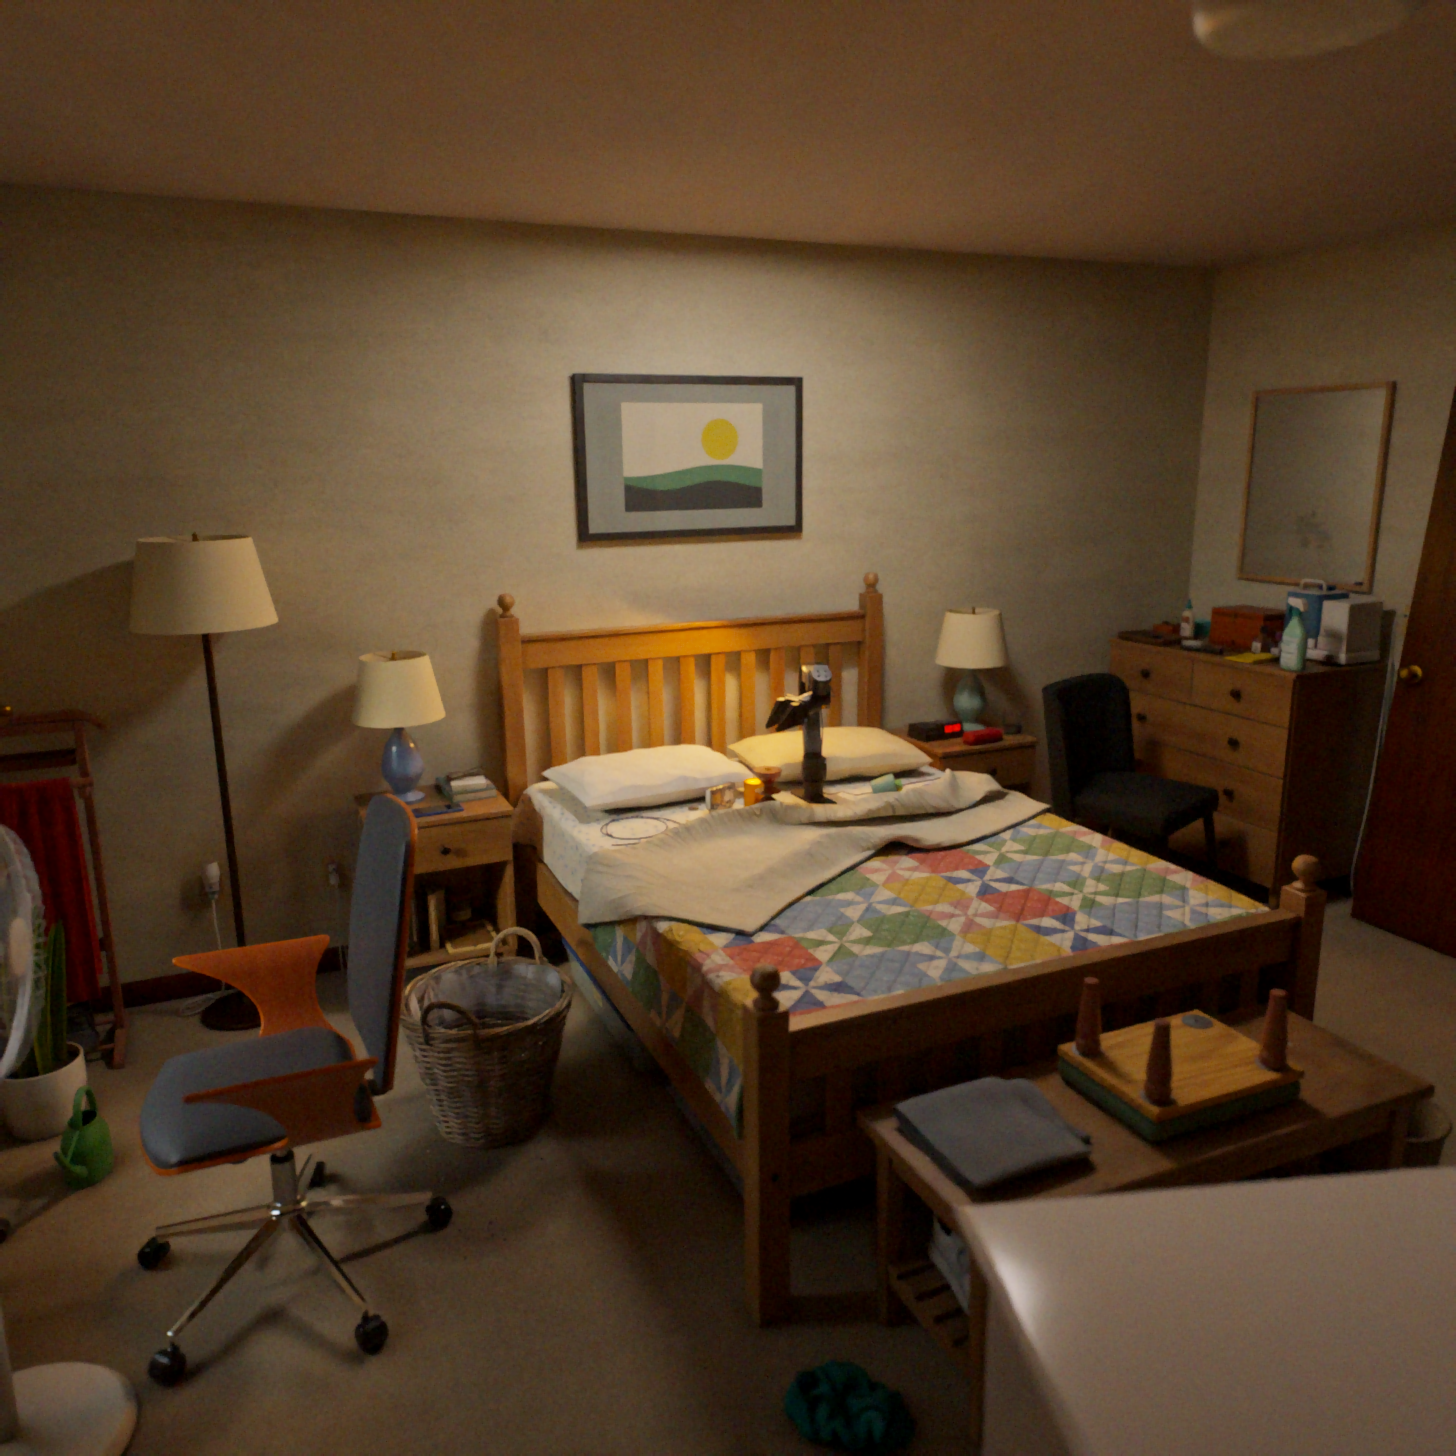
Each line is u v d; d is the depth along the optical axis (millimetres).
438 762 3975
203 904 3755
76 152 2861
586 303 3865
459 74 2294
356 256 3558
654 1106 3115
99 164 2976
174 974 3766
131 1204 2744
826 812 3457
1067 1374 1223
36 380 3294
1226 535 4973
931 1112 2162
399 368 3671
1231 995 2840
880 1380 2194
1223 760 4466
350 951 2598
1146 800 4099
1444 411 4059
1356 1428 1156
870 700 4526
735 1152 2404
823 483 4353
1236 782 4419
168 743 3621
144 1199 2761
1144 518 5007
